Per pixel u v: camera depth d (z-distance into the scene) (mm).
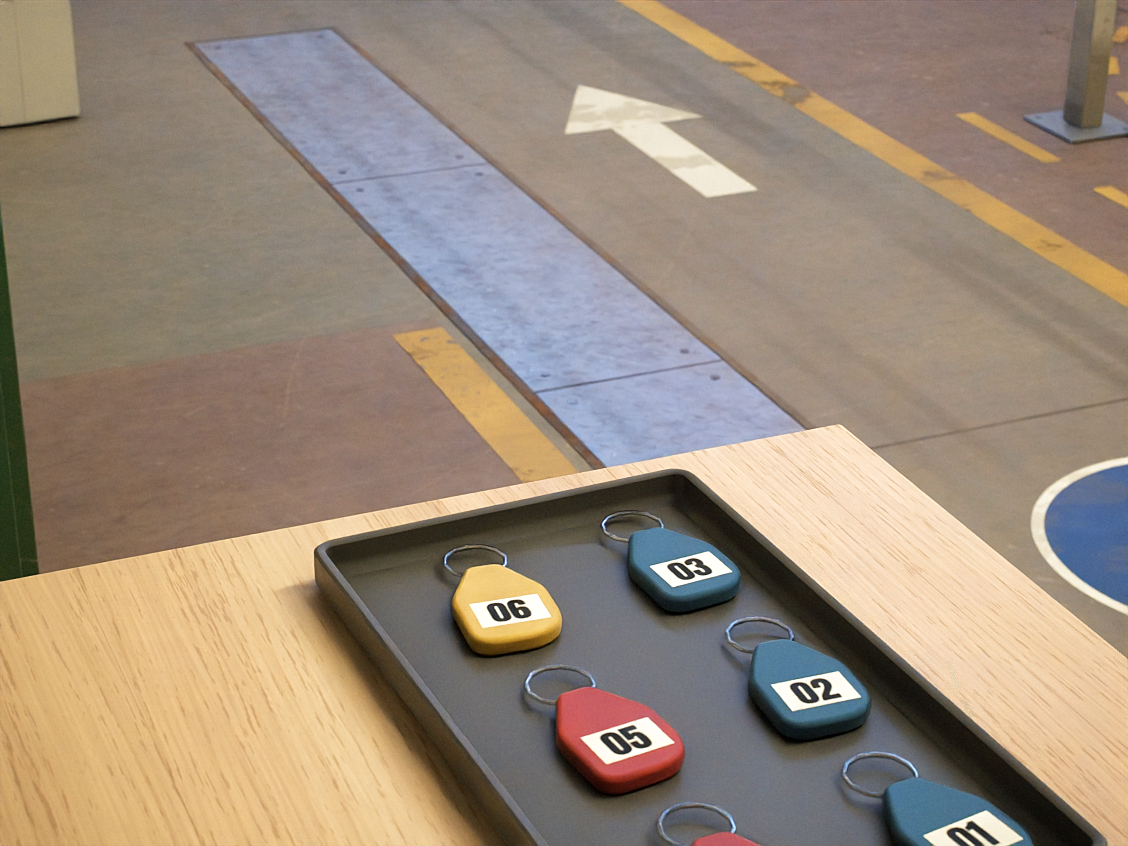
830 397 3159
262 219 3766
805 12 4973
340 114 4276
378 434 3035
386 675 721
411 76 4505
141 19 4856
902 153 4113
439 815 662
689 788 669
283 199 3855
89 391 3147
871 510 839
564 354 3279
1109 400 3162
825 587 786
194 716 708
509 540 806
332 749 692
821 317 3418
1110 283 3556
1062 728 708
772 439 892
